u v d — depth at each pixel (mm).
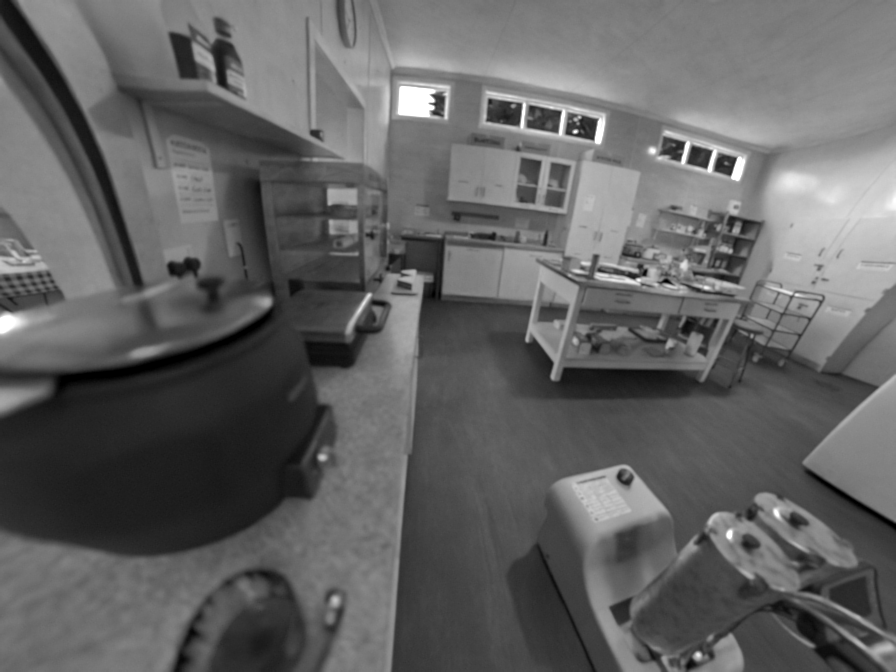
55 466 174
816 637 631
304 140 887
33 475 172
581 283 1954
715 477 1484
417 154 3684
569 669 743
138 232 464
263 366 284
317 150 1077
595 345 2419
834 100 2484
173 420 210
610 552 851
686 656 614
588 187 3530
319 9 1171
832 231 2885
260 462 279
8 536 272
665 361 2382
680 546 1116
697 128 3633
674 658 645
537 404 2074
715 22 1776
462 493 1357
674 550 904
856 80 2239
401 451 467
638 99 3198
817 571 481
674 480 1470
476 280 4051
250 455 268
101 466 183
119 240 452
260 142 907
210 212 716
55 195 395
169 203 578
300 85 1120
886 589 1001
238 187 826
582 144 3722
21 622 221
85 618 222
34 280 1693
